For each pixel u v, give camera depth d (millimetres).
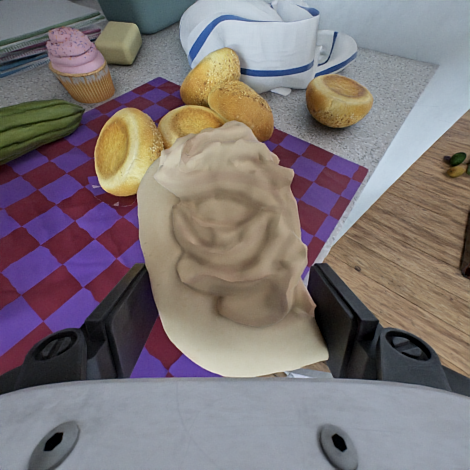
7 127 192
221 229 84
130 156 157
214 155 83
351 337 68
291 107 280
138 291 87
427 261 1159
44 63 318
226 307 81
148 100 281
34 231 177
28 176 208
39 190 199
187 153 85
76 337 65
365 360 63
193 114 198
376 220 1292
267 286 77
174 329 86
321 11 379
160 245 96
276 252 73
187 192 90
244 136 87
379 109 280
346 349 70
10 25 304
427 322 1001
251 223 79
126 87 297
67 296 150
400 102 288
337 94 221
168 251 95
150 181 106
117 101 278
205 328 85
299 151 234
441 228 1270
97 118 258
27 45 292
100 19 345
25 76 300
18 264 162
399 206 1350
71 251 168
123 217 185
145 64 332
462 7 302
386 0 333
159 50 358
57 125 216
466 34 313
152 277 92
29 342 135
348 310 70
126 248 170
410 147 430
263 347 82
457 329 996
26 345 135
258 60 254
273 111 274
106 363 68
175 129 187
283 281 71
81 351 58
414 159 440
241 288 78
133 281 87
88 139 238
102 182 180
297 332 84
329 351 82
